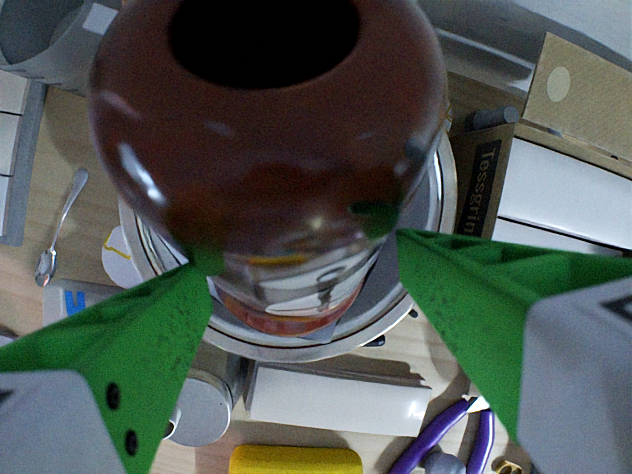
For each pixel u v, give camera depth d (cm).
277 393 36.8
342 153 5.5
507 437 43.2
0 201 32.6
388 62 5.7
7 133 32.1
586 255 5.5
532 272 5.7
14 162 33.1
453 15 30.2
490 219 25.9
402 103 5.8
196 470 39.8
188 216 5.7
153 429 5.7
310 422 37.5
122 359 5.2
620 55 26.8
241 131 5.3
